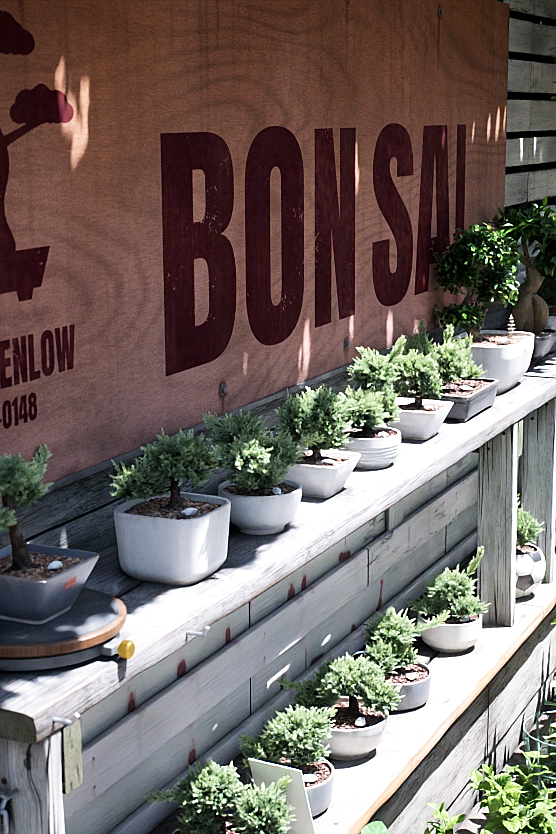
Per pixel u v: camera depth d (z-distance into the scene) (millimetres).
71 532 2265
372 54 3156
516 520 3708
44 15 2051
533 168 4655
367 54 3130
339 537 2487
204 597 2096
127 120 2272
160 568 2140
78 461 2225
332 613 3263
